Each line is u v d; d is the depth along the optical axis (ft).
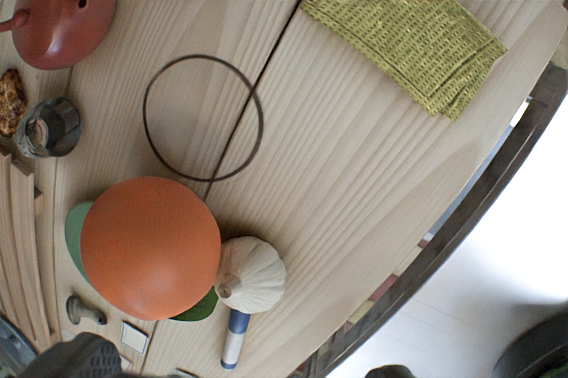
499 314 1.036
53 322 1.417
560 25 0.526
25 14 0.476
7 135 0.857
